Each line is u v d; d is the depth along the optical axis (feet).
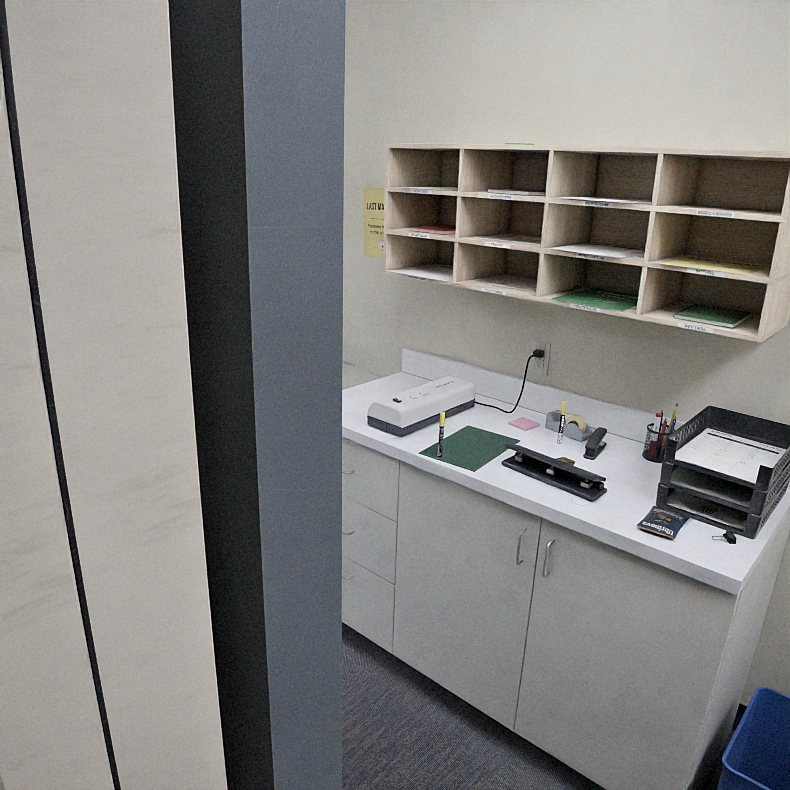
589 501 5.639
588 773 5.961
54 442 0.659
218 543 1.132
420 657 7.189
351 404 7.729
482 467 6.222
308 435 0.980
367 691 7.428
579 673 5.773
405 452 6.532
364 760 6.535
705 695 4.994
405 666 7.828
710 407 6.157
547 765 6.525
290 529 1.009
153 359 0.777
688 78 5.847
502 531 5.998
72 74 0.630
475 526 6.205
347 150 8.846
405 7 7.695
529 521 5.766
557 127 6.802
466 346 8.269
